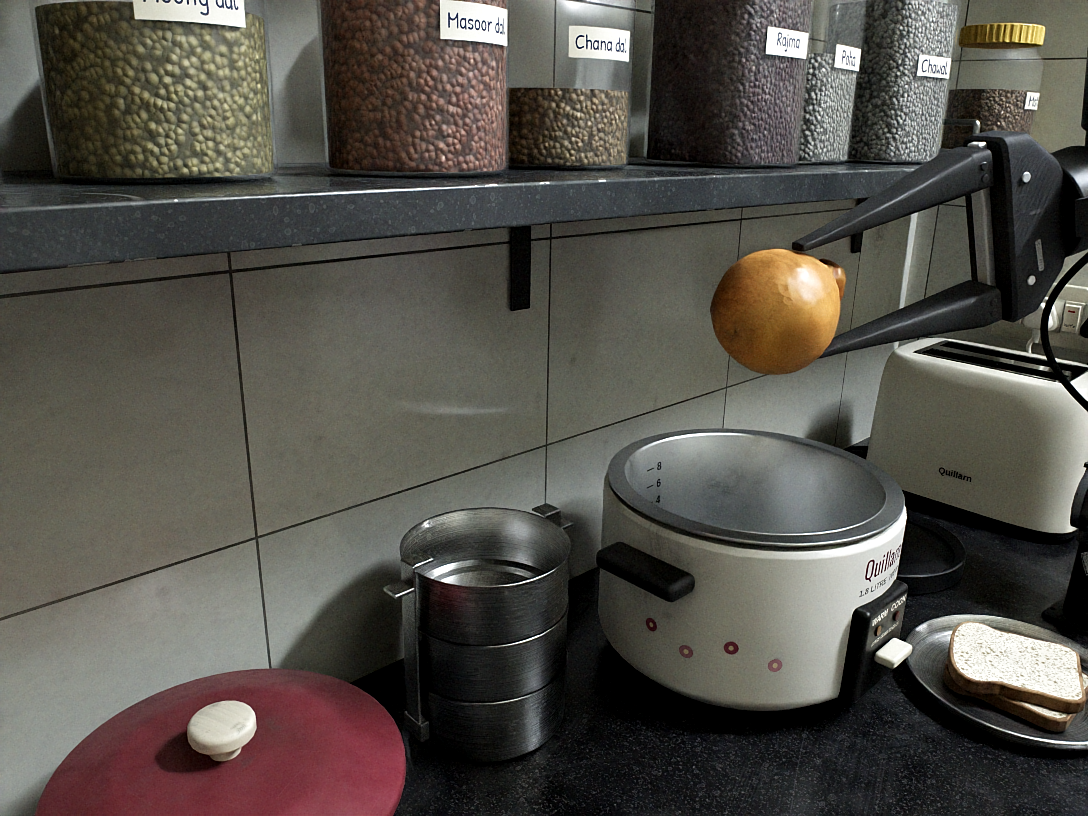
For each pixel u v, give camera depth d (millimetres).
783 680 656
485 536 722
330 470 671
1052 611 853
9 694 541
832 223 475
